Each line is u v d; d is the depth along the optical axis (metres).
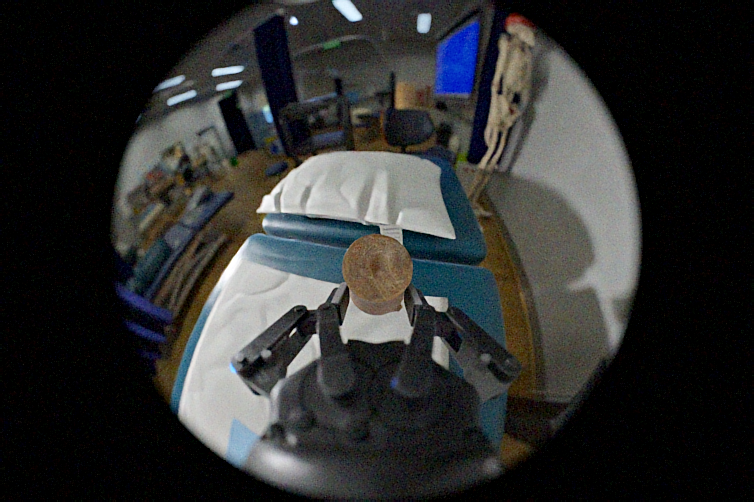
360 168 0.337
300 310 0.084
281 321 0.072
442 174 0.543
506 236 1.153
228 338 0.176
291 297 0.244
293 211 0.348
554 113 0.420
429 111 3.843
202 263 0.952
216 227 1.538
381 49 3.161
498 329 0.187
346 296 0.123
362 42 2.892
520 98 0.697
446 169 0.581
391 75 3.670
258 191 2.076
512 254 1.037
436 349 0.182
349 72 4.022
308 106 0.827
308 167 0.380
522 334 0.646
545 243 0.678
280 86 0.999
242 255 0.313
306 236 0.384
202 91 2.019
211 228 1.537
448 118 2.842
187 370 0.104
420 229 0.290
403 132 1.071
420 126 1.054
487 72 0.676
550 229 0.638
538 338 0.542
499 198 1.307
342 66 3.822
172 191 2.556
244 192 2.148
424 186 0.307
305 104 0.810
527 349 0.570
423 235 0.336
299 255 0.311
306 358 0.176
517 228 1.008
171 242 0.719
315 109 0.864
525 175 0.880
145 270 0.363
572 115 0.288
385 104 4.962
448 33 1.215
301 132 1.469
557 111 0.388
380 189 0.295
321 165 0.373
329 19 1.363
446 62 1.750
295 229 0.384
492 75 0.635
